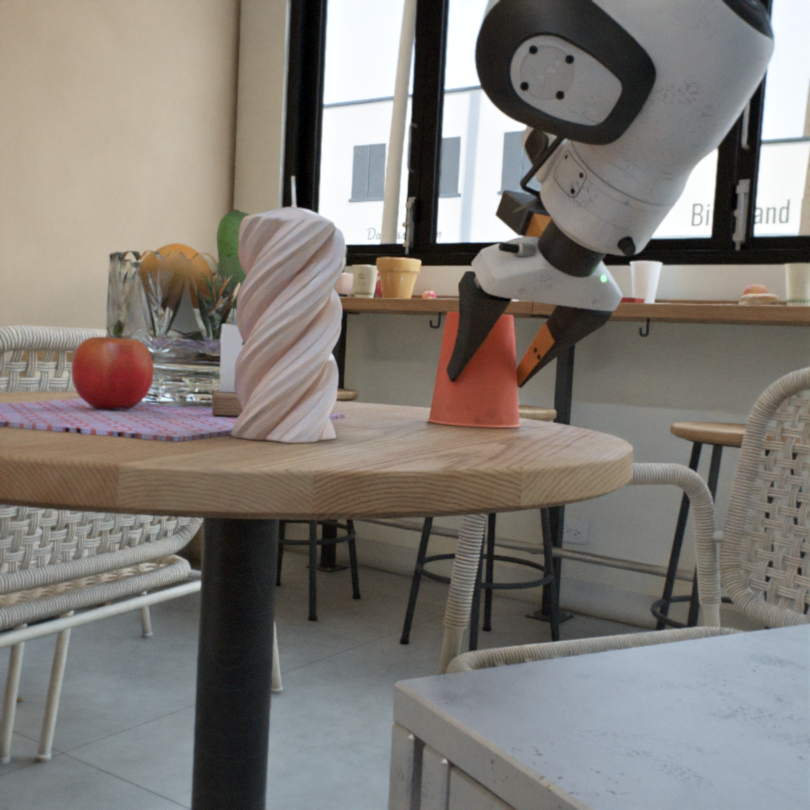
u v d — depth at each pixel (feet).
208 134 12.480
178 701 7.217
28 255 10.564
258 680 2.564
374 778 6.114
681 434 7.306
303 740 6.631
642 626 9.852
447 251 11.355
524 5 1.974
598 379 10.067
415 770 1.248
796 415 4.314
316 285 2.035
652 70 2.007
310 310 2.045
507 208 2.593
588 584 10.171
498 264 2.411
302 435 2.049
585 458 2.052
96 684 7.482
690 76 2.008
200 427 2.179
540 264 2.401
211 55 12.421
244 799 2.567
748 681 1.356
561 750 1.087
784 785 1.032
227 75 12.664
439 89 11.392
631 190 2.179
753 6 1.997
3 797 5.652
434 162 11.431
